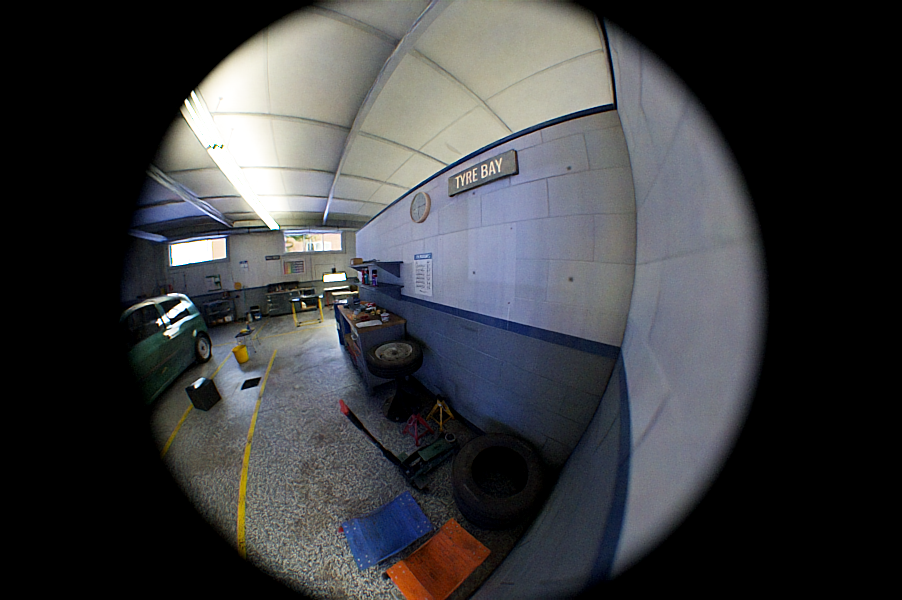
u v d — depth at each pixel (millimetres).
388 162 2773
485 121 1734
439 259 1410
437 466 1030
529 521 540
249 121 853
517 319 961
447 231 1293
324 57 566
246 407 1149
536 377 898
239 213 3043
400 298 2013
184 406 669
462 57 797
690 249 122
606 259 571
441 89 1218
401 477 919
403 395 1670
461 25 466
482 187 987
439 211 1326
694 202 94
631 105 189
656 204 237
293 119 1147
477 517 534
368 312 2247
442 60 837
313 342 3097
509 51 669
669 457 72
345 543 400
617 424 293
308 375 2019
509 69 874
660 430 115
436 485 874
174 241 1821
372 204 5003
